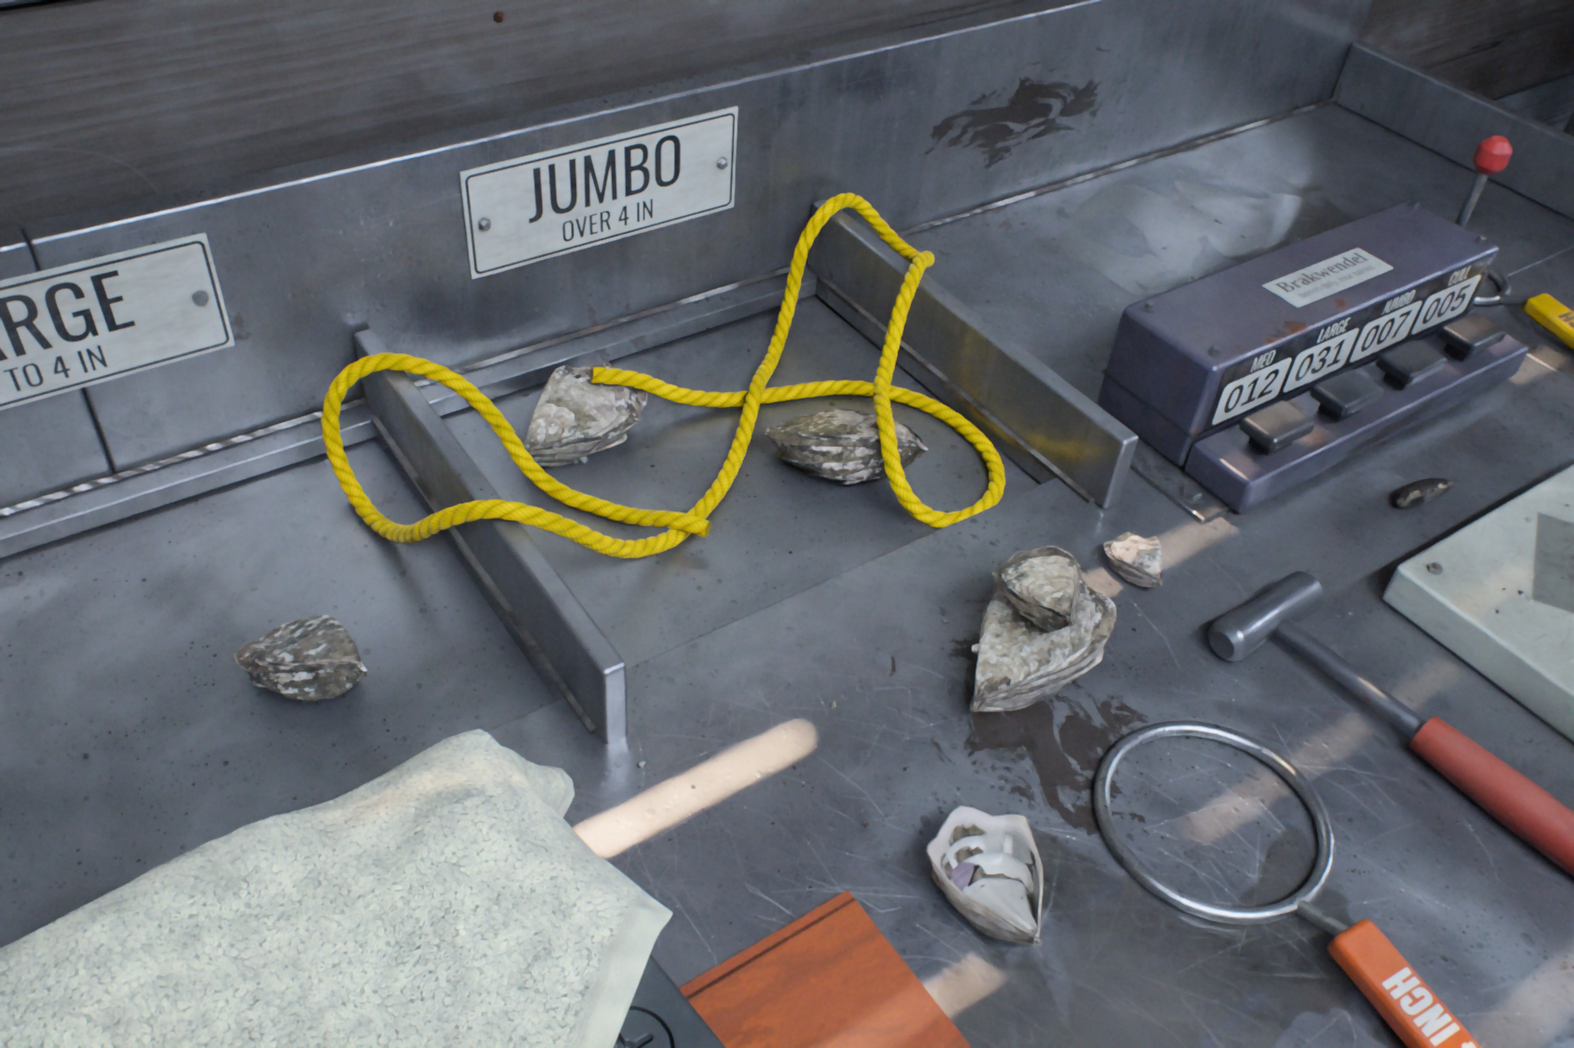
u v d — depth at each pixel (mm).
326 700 689
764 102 892
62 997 337
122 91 706
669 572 775
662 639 735
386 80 786
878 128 967
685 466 847
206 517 785
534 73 839
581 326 918
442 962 357
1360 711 706
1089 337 956
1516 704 717
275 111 760
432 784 408
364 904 369
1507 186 1172
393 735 675
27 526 748
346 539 778
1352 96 1266
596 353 910
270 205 737
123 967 345
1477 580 744
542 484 805
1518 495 851
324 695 672
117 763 652
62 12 669
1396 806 661
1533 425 910
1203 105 1177
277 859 376
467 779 410
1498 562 756
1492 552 763
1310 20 1192
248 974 351
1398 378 867
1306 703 708
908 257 973
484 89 826
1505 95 1615
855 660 711
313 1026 342
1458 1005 582
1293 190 1146
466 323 861
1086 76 1063
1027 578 680
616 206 871
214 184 728
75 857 612
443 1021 345
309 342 803
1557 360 972
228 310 760
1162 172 1156
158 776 648
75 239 687
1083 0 1013
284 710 683
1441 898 623
